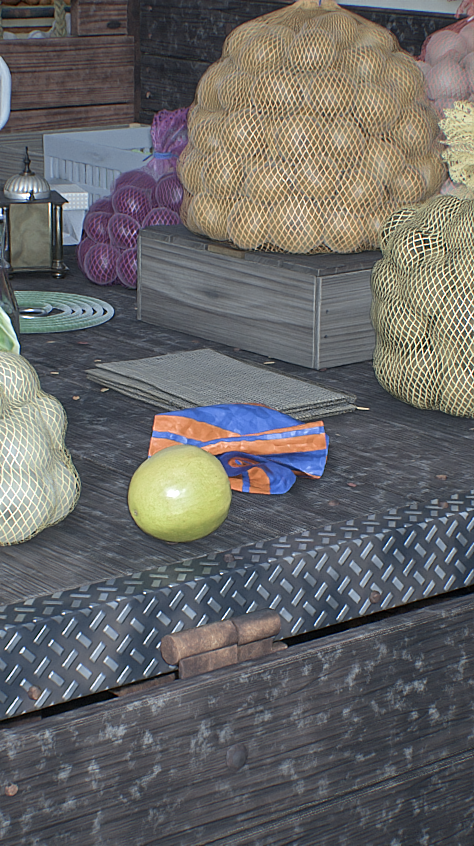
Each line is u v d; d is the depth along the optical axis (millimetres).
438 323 2148
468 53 2730
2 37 3726
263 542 1743
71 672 1586
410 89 2436
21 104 3699
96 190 3195
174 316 2535
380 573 1785
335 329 2352
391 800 1723
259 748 1616
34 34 3783
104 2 3769
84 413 2152
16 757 1466
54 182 3287
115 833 1535
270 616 1644
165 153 2831
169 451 1718
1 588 1620
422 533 1808
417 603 2892
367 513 1830
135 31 3826
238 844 1618
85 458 1989
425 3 4350
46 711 2682
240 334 2442
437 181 2475
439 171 2474
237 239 2404
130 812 1541
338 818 1686
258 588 1695
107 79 3807
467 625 1751
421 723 1731
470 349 2098
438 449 2039
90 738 1507
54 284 2815
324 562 1738
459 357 2145
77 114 3781
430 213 2182
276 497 1872
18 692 1557
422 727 1733
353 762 1686
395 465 1981
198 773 1579
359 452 2024
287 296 2366
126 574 1666
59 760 1491
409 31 3272
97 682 1605
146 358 2317
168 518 1696
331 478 1934
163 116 2858
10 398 1757
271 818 1636
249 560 1696
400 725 1715
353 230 2379
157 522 1700
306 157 2364
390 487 1909
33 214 2835
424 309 2128
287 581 1715
